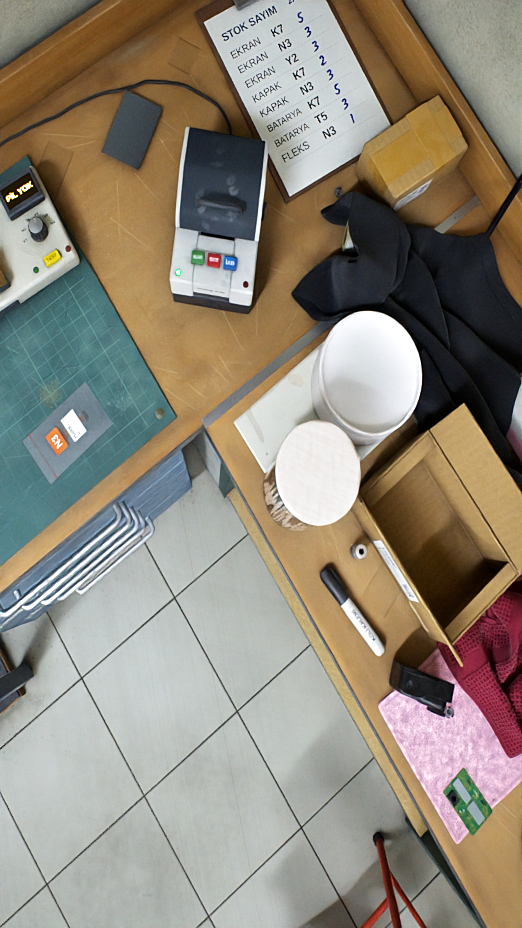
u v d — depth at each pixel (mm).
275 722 1617
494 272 882
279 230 887
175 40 915
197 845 1564
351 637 821
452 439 764
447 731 810
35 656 1594
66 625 1610
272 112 905
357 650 819
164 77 905
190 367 852
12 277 810
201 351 856
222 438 842
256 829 1580
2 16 768
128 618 1624
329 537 836
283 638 1647
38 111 884
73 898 1527
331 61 923
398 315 828
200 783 1584
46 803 1550
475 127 854
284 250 884
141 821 1562
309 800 1598
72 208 869
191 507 1673
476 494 770
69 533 811
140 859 1550
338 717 1631
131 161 876
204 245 794
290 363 863
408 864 1596
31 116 882
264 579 1664
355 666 816
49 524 808
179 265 788
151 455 832
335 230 894
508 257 909
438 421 848
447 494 837
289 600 1532
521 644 829
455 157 860
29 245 817
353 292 805
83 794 1560
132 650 1614
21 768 1557
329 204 898
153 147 890
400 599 832
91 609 1620
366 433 779
